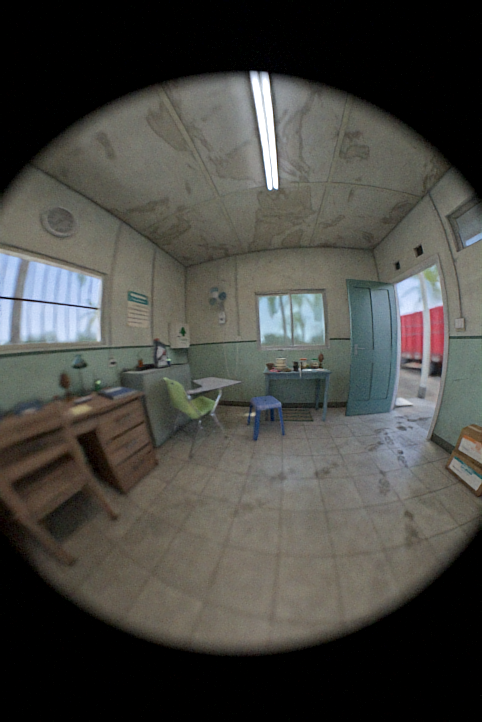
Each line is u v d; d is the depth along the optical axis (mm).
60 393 757
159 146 431
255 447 1451
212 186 921
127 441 883
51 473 370
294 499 779
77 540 292
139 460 953
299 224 1473
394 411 1629
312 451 1269
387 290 1476
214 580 308
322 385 2216
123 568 266
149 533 506
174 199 1012
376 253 1582
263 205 1204
